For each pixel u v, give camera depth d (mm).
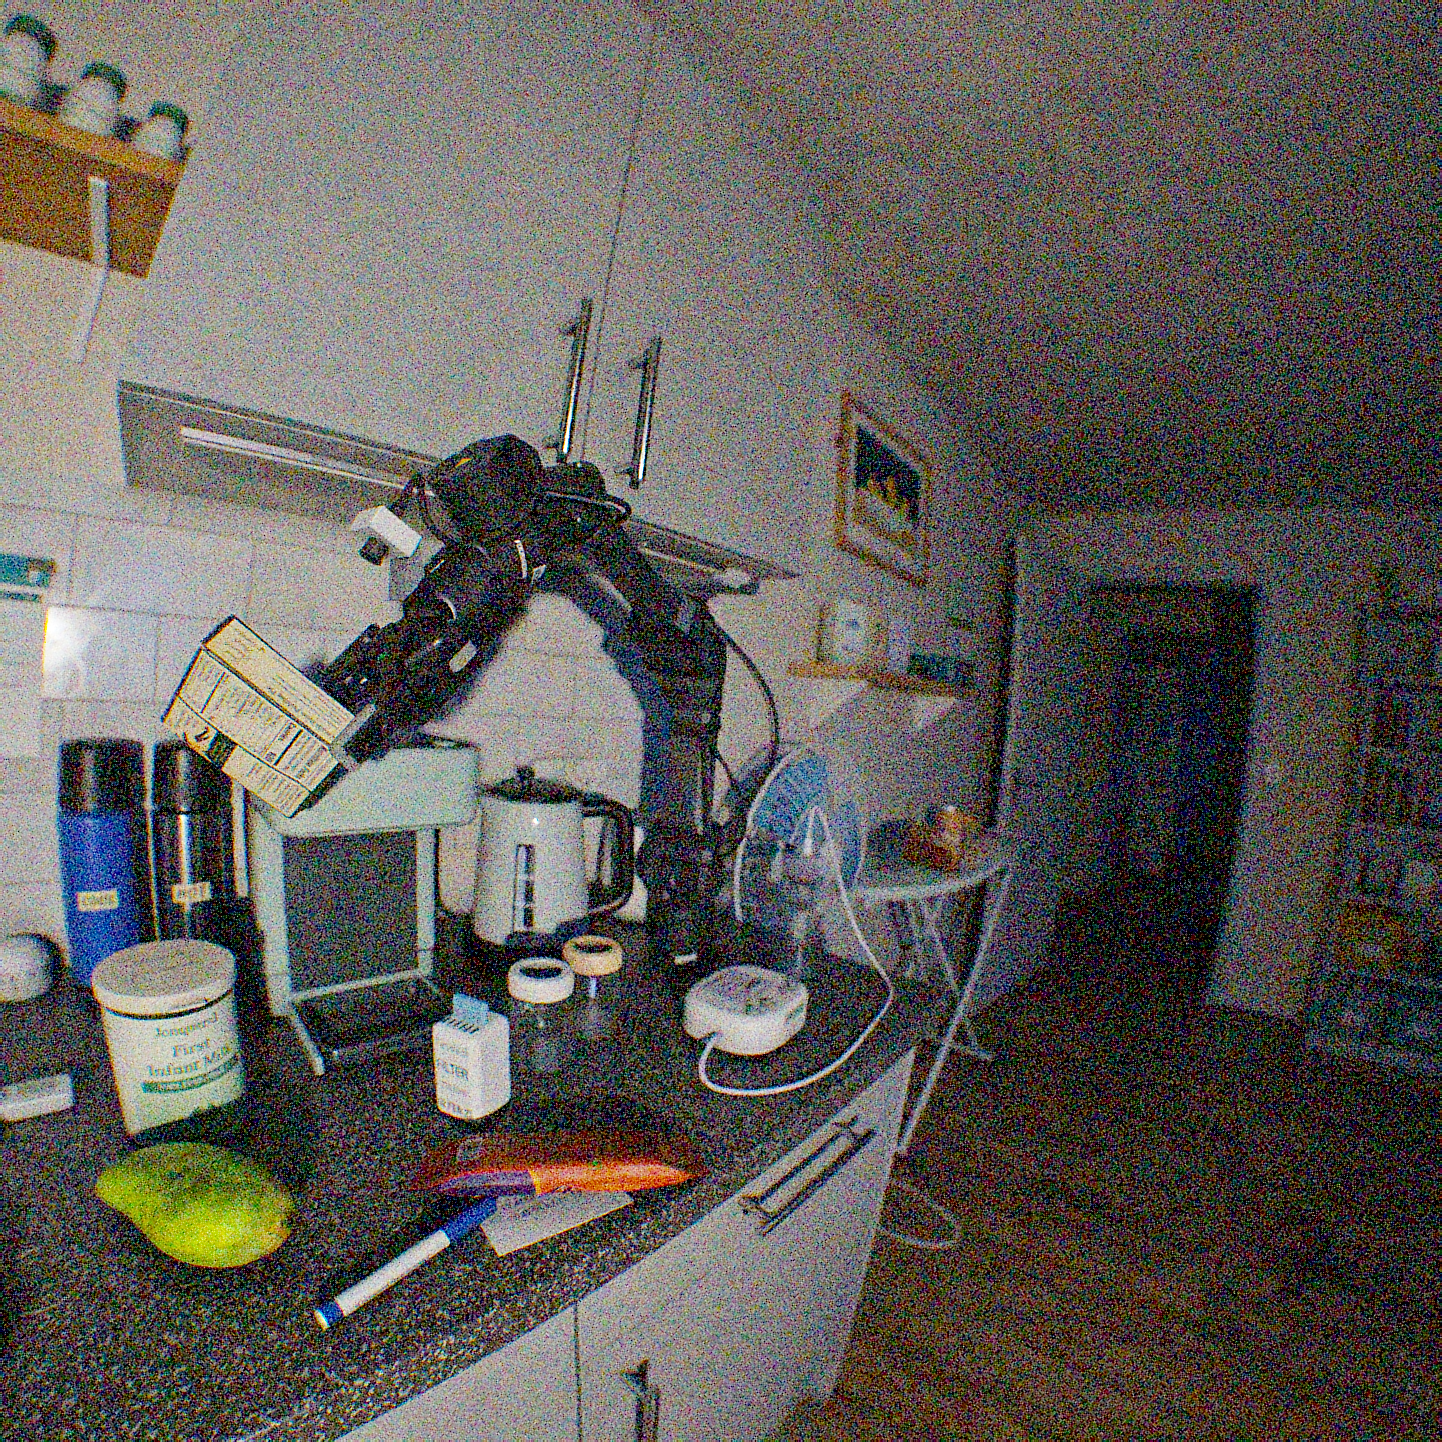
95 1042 389
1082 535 2924
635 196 599
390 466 504
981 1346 905
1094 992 2634
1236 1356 766
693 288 684
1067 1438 682
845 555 1615
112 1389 153
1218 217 913
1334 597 2131
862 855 1275
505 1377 306
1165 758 5574
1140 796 5057
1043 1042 2188
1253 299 1114
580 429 594
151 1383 163
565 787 788
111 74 319
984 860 1627
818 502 1503
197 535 573
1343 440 1581
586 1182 348
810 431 891
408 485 377
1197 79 637
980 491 2394
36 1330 161
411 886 611
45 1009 405
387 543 360
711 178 683
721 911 1357
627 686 1091
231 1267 241
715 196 692
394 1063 484
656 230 629
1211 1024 2223
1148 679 5701
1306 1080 1699
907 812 2049
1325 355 1213
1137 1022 2304
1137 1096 1762
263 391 372
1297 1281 902
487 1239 313
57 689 476
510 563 423
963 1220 1277
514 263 507
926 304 1473
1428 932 1793
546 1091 485
